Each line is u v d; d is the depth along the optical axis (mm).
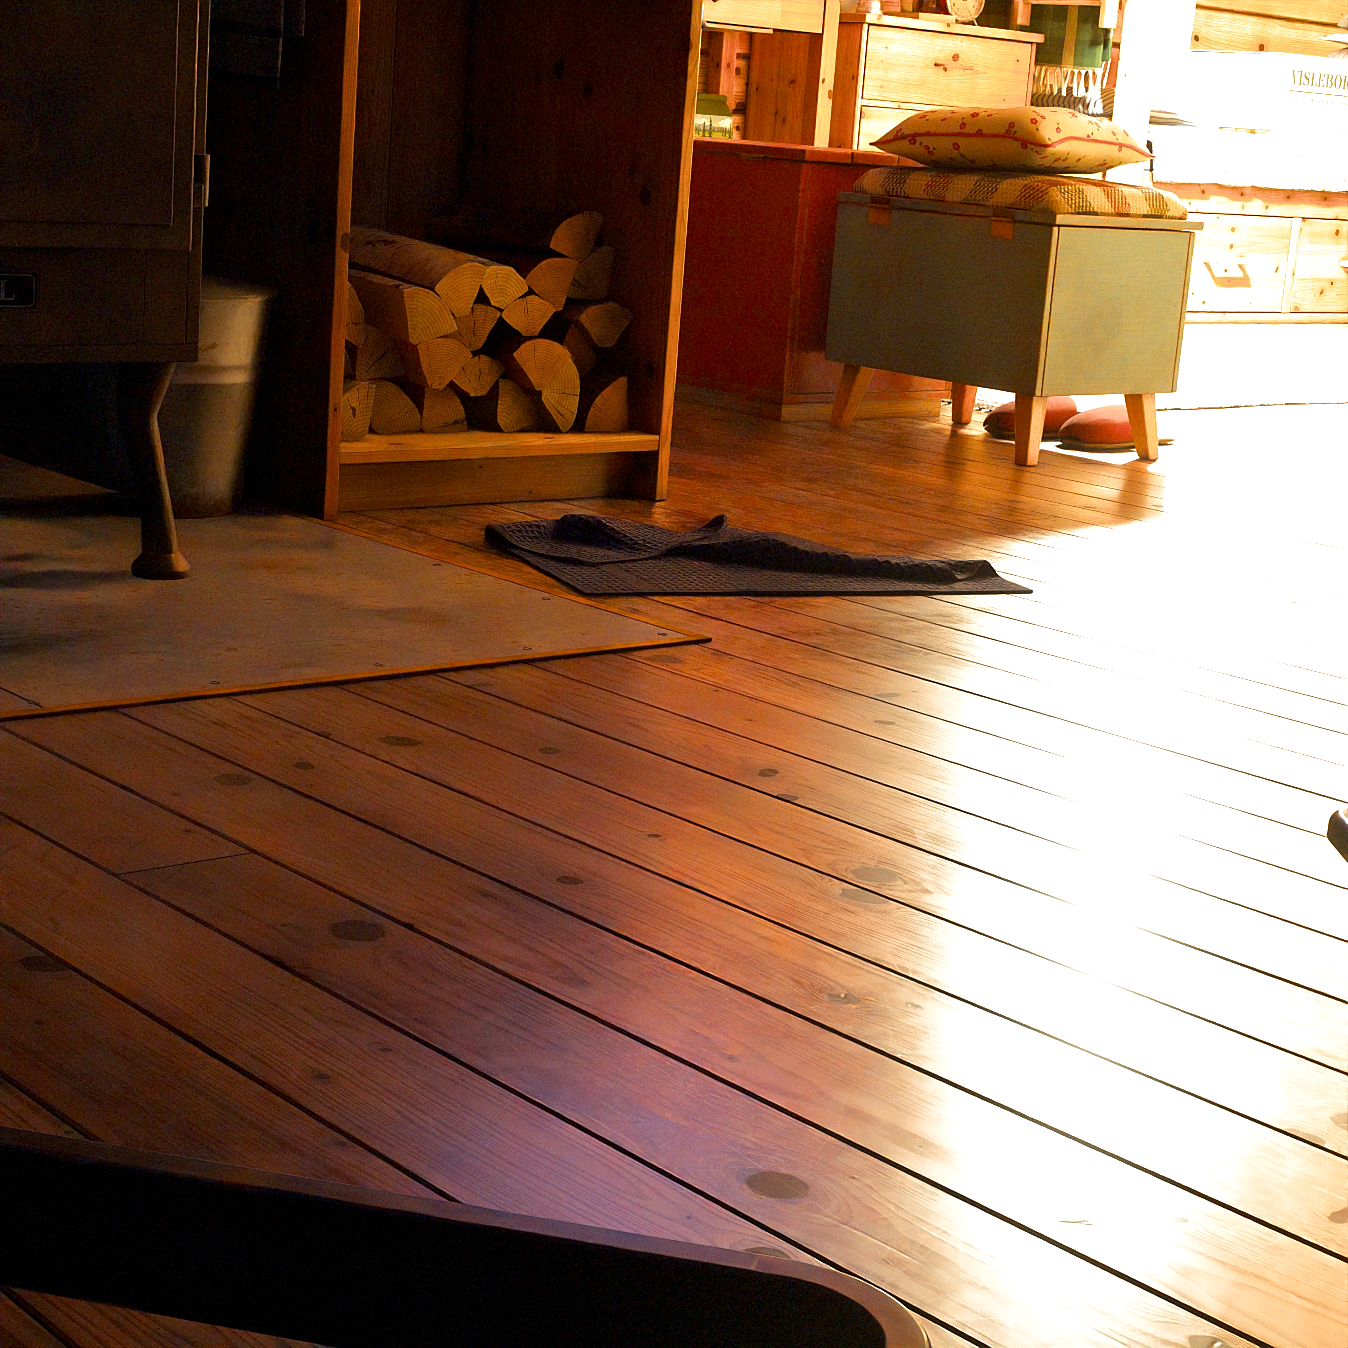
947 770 1794
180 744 1708
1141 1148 1142
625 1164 1083
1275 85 7003
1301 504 3322
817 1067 1211
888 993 1322
